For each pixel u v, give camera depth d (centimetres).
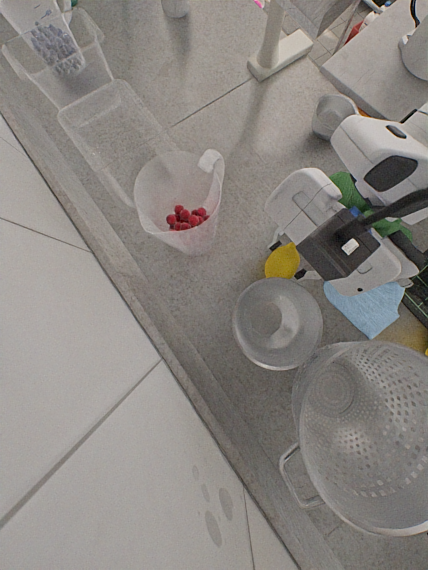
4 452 6.8
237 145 37.5
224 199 35.8
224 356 31.8
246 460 21.4
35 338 10.5
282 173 36.8
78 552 6.8
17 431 7.5
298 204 21.3
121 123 37.8
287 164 37.1
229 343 32.1
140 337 20.8
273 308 32.8
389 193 13.3
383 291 33.5
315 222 21.1
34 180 22.6
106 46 40.3
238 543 14.2
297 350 27.9
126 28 41.1
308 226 21.7
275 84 39.7
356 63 41.4
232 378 31.3
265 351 29.7
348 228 10.5
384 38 42.6
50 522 6.7
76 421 9.6
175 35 41.0
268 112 38.7
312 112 38.8
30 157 26.0
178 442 15.4
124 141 37.2
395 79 41.0
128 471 10.3
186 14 41.9
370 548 28.2
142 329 22.5
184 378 21.8
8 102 27.9
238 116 38.4
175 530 10.5
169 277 33.5
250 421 30.4
